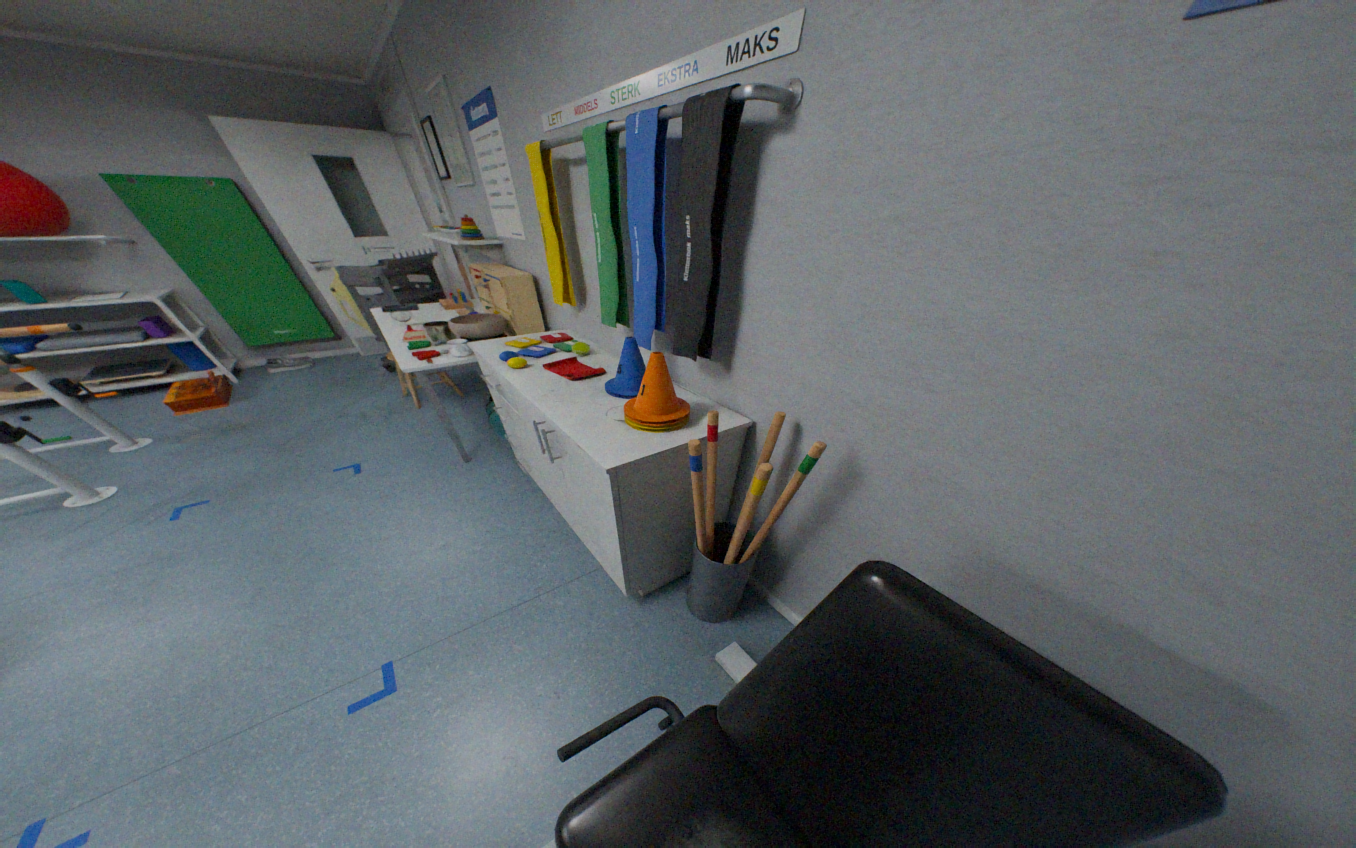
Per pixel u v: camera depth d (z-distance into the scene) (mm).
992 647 440
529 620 1330
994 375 562
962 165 491
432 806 914
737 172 746
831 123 585
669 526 1169
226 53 2296
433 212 3278
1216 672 513
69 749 1001
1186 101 353
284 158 2644
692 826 612
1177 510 475
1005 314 522
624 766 689
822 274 702
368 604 1376
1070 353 488
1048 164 434
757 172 714
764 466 677
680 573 1475
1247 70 326
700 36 686
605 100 938
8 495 1863
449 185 2280
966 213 508
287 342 3415
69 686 1132
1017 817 412
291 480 1990
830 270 687
